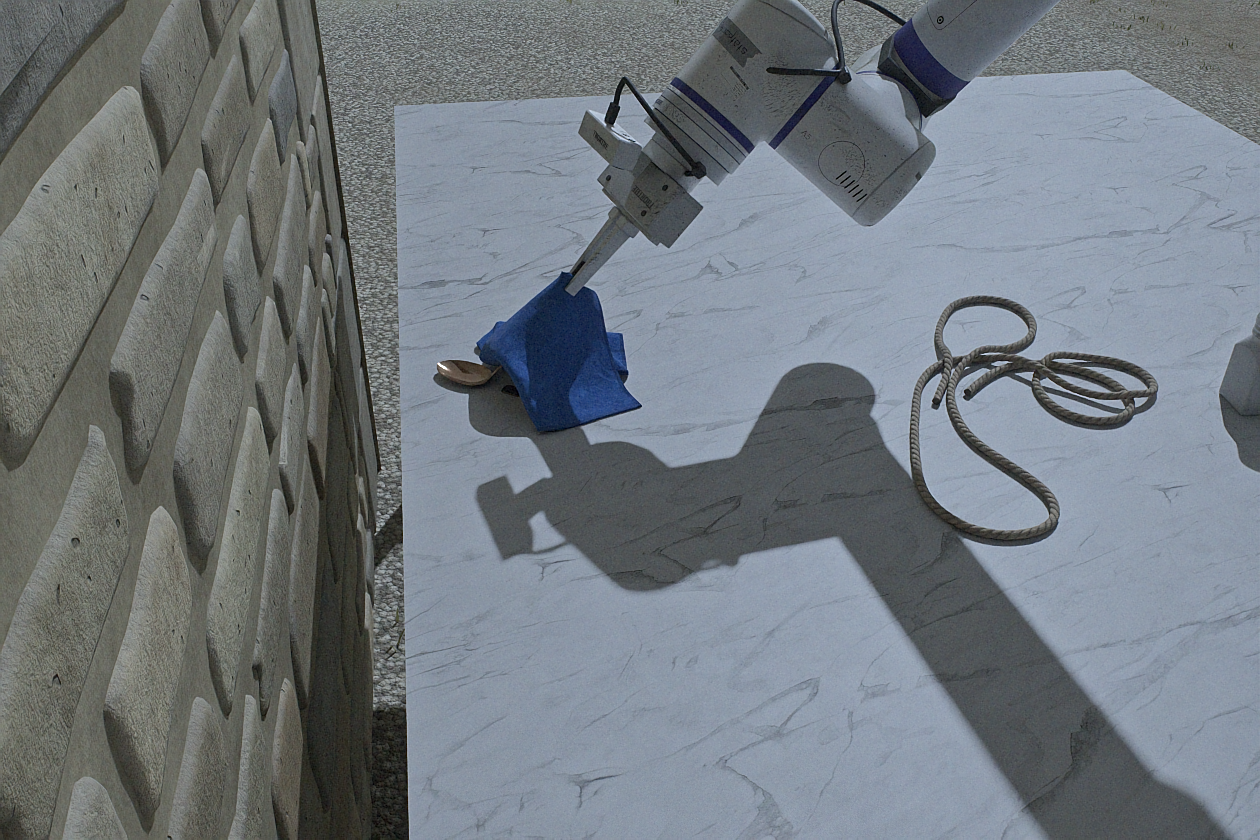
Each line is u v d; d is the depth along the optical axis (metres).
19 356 0.437
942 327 1.247
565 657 0.837
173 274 0.690
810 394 1.142
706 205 1.537
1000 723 0.789
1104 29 4.953
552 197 1.555
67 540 0.467
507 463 1.039
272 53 1.250
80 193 0.525
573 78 4.302
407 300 1.301
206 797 0.647
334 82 4.235
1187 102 4.129
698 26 4.936
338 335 1.672
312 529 1.221
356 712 1.469
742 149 1.059
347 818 1.272
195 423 0.714
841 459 1.049
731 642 0.851
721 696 0.807
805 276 1.361
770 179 1.616
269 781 0.876
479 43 4.683
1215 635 0.863
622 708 0.797
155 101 0.688
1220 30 4.950
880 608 0.884
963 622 0.872
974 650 0.847
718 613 0.877
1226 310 1.299
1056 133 1.786
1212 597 0.898
